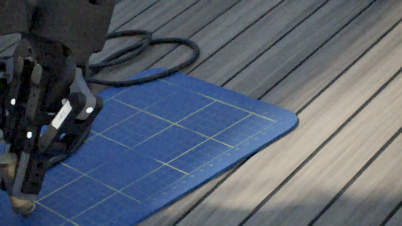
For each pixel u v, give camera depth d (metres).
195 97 1.085
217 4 1.285
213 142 1.001
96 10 0.901
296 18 1.208
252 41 1.179
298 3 1.243
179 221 0.907
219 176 0.954
